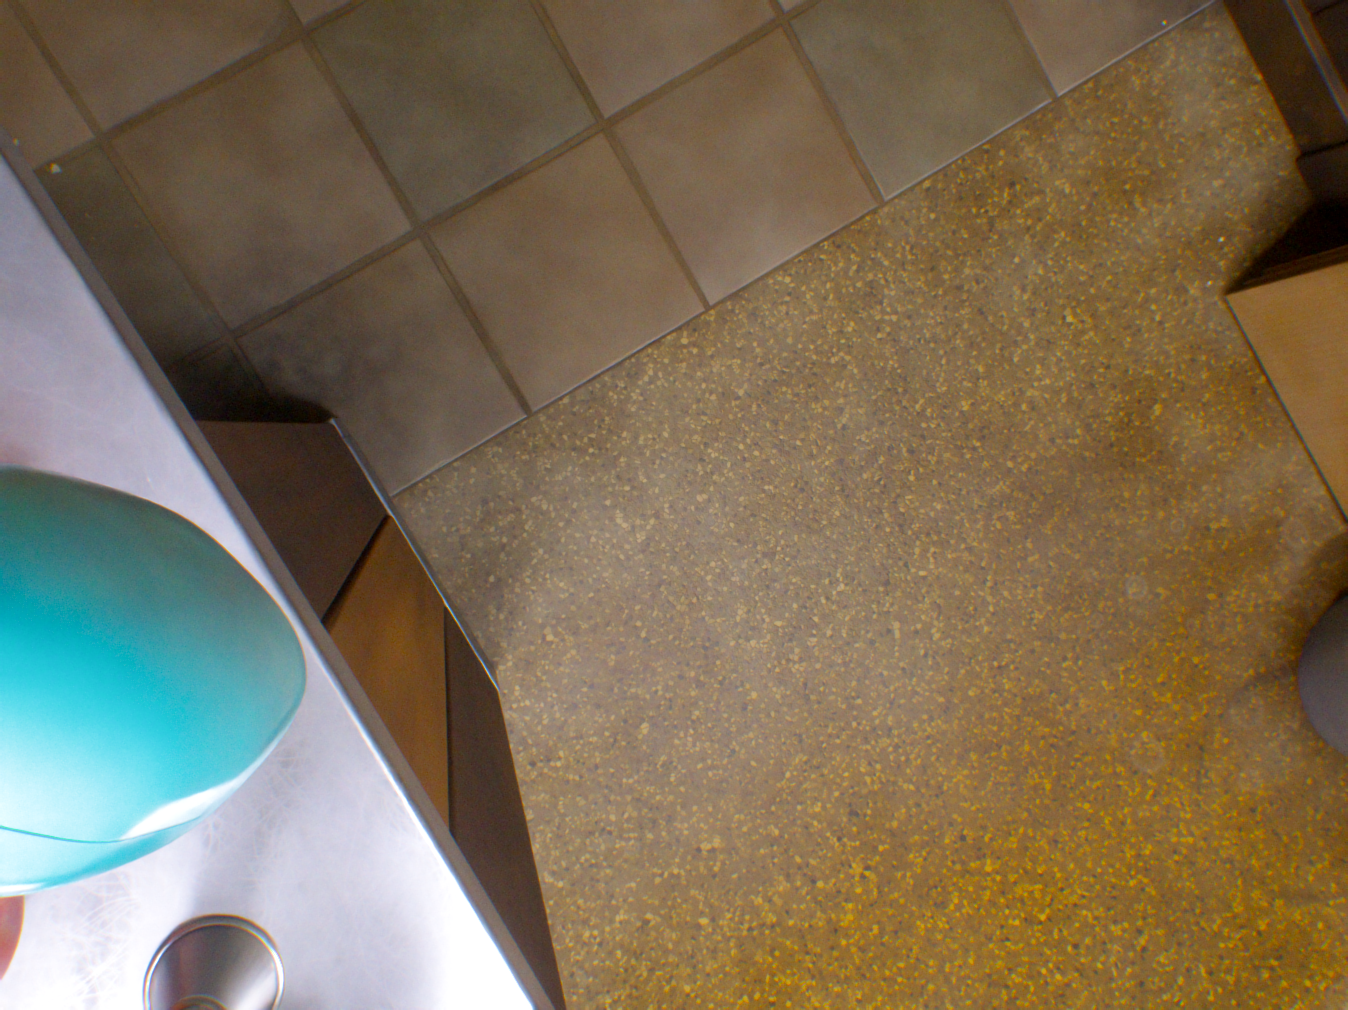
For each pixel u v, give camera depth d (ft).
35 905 1.681
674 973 5.010
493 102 4.824
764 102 4.947
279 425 2.892
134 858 0.449
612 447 4.916
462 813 2.161
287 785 1.713
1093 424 5.144
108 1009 1.696
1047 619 5.147
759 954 5.048
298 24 4.740
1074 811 5.184
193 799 0.443
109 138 4.676
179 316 4.714
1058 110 5.085
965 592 5.103
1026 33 5.064
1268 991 5.302
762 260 4.966
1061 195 5.097
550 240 4.864
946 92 5.030
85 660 0.366
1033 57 5.074
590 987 4.972
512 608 4.890
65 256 1.662
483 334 4.852
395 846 1.732
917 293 5.041
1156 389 5.170
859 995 5.101
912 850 5.110
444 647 3.526
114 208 4.678
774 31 4.944
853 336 5.016
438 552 4.850
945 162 5.039
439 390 4.832
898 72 5.005
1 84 4.622
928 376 5.057
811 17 4.957
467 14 4.802
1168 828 5.233
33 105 4.636
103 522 0.470
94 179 4.667
